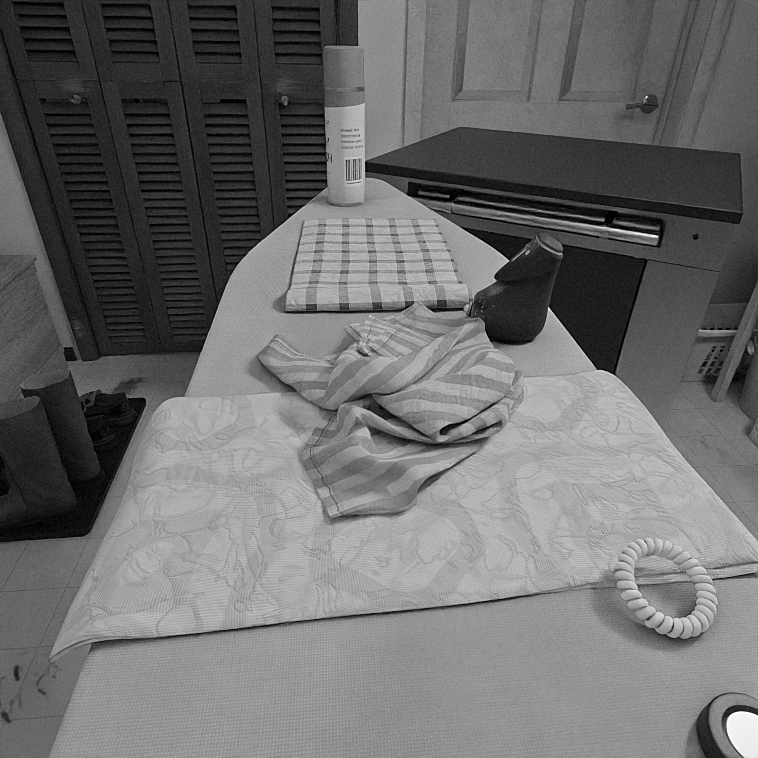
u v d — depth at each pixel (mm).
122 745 243
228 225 2018
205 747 243
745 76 1871
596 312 1173
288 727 250
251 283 669
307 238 795
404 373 428
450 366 471
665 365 1157
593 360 1228
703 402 2043
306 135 1880
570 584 313
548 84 1946
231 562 323
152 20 1667
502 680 269
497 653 281
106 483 1638
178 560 323
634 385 1210
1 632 1242
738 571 323
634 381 1206
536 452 410
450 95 1938
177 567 319
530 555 330
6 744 1052
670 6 1849
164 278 2094
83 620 290
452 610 301
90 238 1993
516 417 446
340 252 747
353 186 934
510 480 385
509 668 274
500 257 756
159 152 1854
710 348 2049
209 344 543
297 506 361
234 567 320
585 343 1218
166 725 250
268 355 497
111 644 282
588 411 454
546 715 256
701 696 264
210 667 273
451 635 289
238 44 1720
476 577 316
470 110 1970
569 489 378
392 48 1737
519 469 394
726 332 1980
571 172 1193
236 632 288
